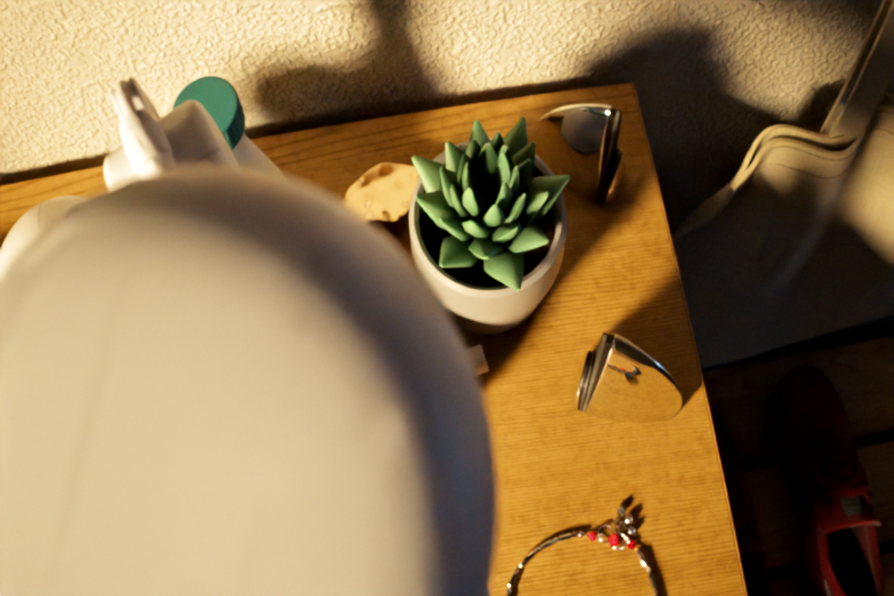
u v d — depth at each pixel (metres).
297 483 0.094
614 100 0.546
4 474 0.092
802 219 0.584
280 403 0.094
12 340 0.094
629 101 0.545
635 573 0.438
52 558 0.091
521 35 0.527
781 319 0.732
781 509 0.936
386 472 0.095
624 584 0.437
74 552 0.091
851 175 0.589
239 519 0.093
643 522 0.448
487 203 0.440
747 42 0.555
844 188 0.594
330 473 0.094
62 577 0.091
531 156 0.443
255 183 0.103
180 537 0.092
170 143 0.246
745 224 0.614
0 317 0.095
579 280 0.501
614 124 0.470
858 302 0.721
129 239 0.096
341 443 0.095
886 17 0.453
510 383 0.480
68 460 0.092
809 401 0.928
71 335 0.093
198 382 0.094
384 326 0.098
